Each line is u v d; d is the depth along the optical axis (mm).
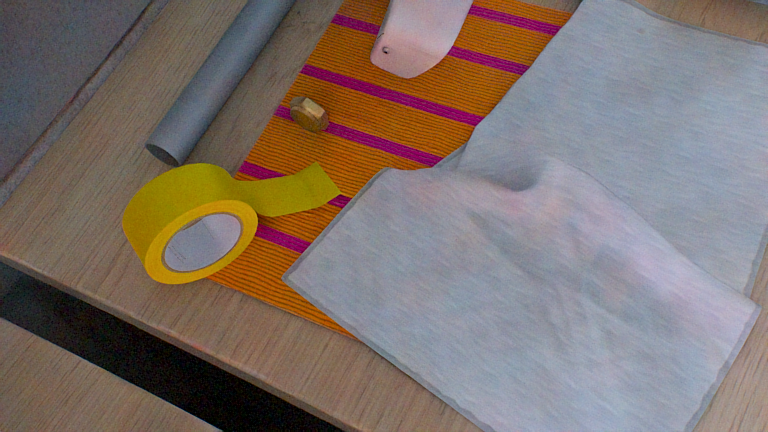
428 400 534
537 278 561
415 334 553
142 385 944
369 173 623
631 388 517
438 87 654
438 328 553
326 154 637
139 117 684
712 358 521
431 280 571
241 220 569
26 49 613
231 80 663
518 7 682
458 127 632
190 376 959
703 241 557
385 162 626
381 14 700
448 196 591
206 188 543
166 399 1005
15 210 654
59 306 766
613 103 622
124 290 606
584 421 511
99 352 847
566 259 565
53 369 583
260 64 695
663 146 598
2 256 642
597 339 535
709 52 632
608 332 536
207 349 574
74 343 806
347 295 574
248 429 1191
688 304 535
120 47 714
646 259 547
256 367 562
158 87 697
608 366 525
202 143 662
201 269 586
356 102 658
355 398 541
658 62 634
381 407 536
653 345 528
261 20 679
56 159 674
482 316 553
